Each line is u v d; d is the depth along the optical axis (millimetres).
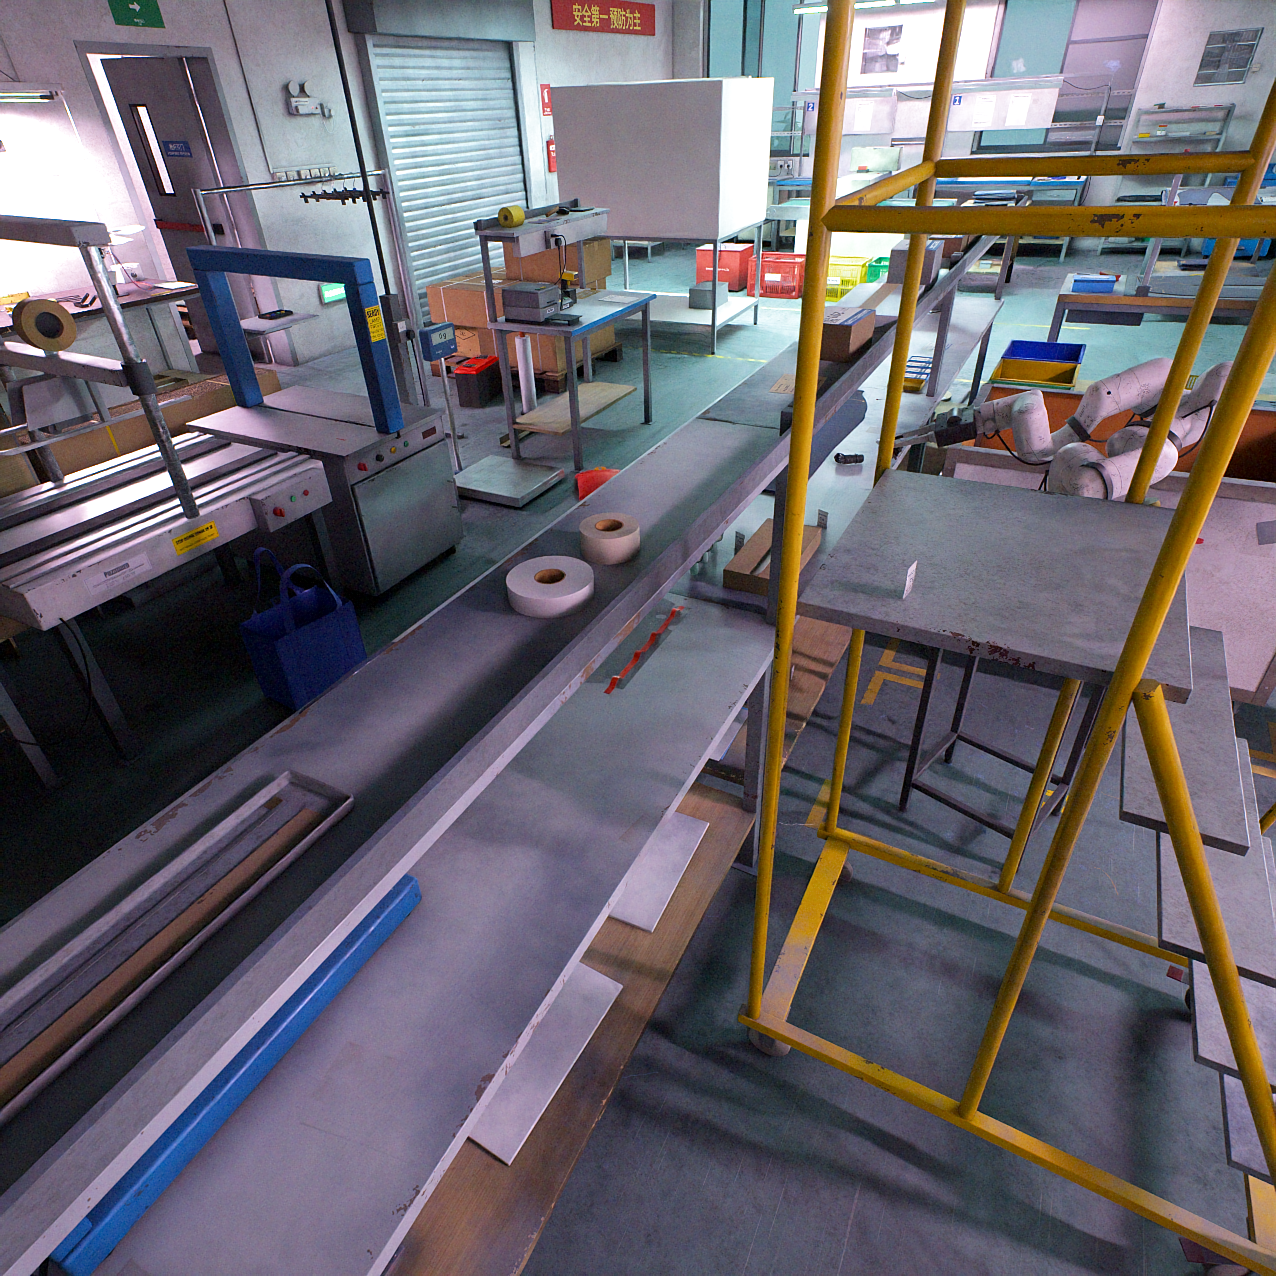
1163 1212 1441
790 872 2253
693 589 1997
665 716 1590
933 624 1116
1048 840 2326
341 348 7168
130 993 632
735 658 1747
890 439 1553
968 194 10188
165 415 3560
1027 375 4217
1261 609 2419
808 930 1925
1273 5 8321
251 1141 970
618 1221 1582
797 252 8690
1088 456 1747
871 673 3006
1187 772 1164
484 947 1171
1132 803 1117
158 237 8189
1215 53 8713
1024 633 1091
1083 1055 1822
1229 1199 1598
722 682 1677
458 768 781
